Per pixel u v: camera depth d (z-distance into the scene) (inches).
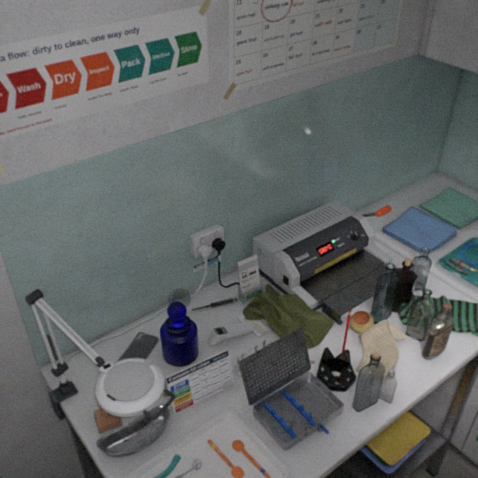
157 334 67.71
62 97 49.97
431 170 98.62
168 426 57.30
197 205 66.86
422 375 62.64
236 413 58.57
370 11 69.38
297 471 53.29
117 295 65.89
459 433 86.39
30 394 65.28
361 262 75.96
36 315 53.56
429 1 75.20
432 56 77.91
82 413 58.57
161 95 56.43
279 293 73.68
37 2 44.86
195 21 54.68
